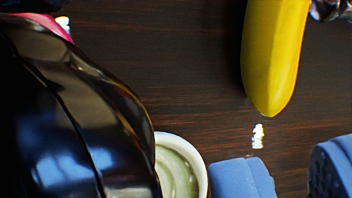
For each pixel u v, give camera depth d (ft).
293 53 1.091
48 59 0.403
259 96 1.130
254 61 1.093
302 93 1.304
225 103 1.183
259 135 1.280
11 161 0.309
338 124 1.430
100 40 0.967
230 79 1.164
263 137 1.290
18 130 0.320
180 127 1.142
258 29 1.063
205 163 1.221
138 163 0.334
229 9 1.092
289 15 1.040
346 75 1.370
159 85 1.073
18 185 0.303
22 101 0.338
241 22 1.121
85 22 0.938
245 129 1.247
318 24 1.244
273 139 1.312
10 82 0.355
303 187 1.454
